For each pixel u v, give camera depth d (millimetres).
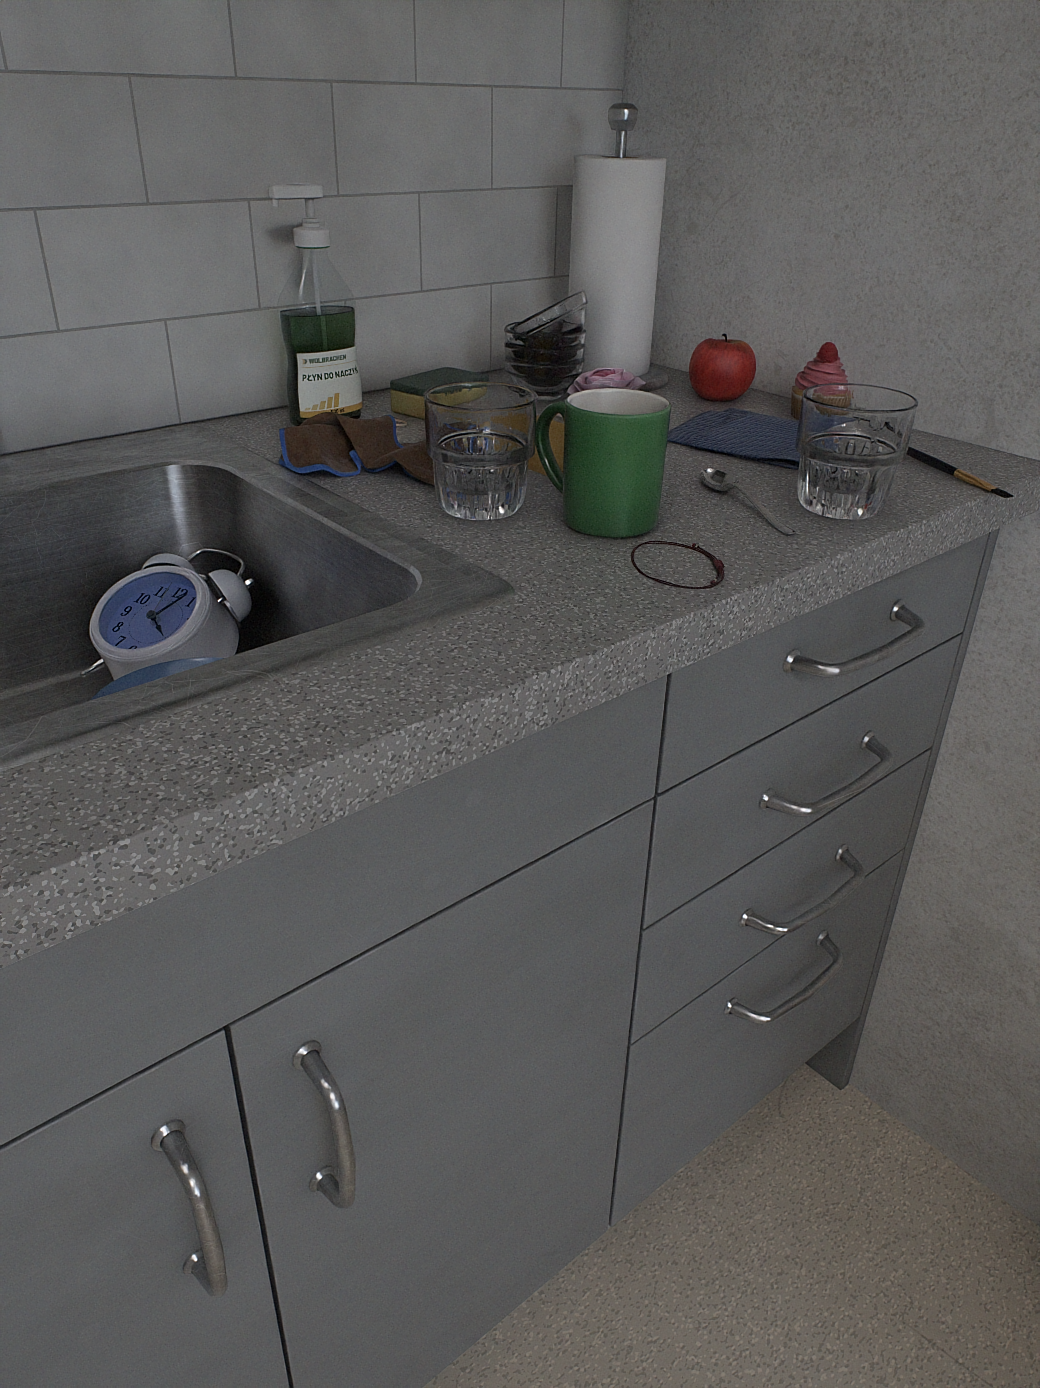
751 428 1030
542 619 658
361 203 1056
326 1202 737
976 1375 1118
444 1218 857
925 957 1274
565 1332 1149
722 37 1094
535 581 709
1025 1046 1201
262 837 507
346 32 977
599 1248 1234
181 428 1002
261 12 922
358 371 1021
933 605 997
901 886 1261
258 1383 774
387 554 744
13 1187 545
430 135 1075
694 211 1190
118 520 906
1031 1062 1202
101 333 943
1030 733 1073
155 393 997
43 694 896
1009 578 1038
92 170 885
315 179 1015
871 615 921
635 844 815
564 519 799
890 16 956
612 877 813
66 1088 541
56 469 891
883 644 960
